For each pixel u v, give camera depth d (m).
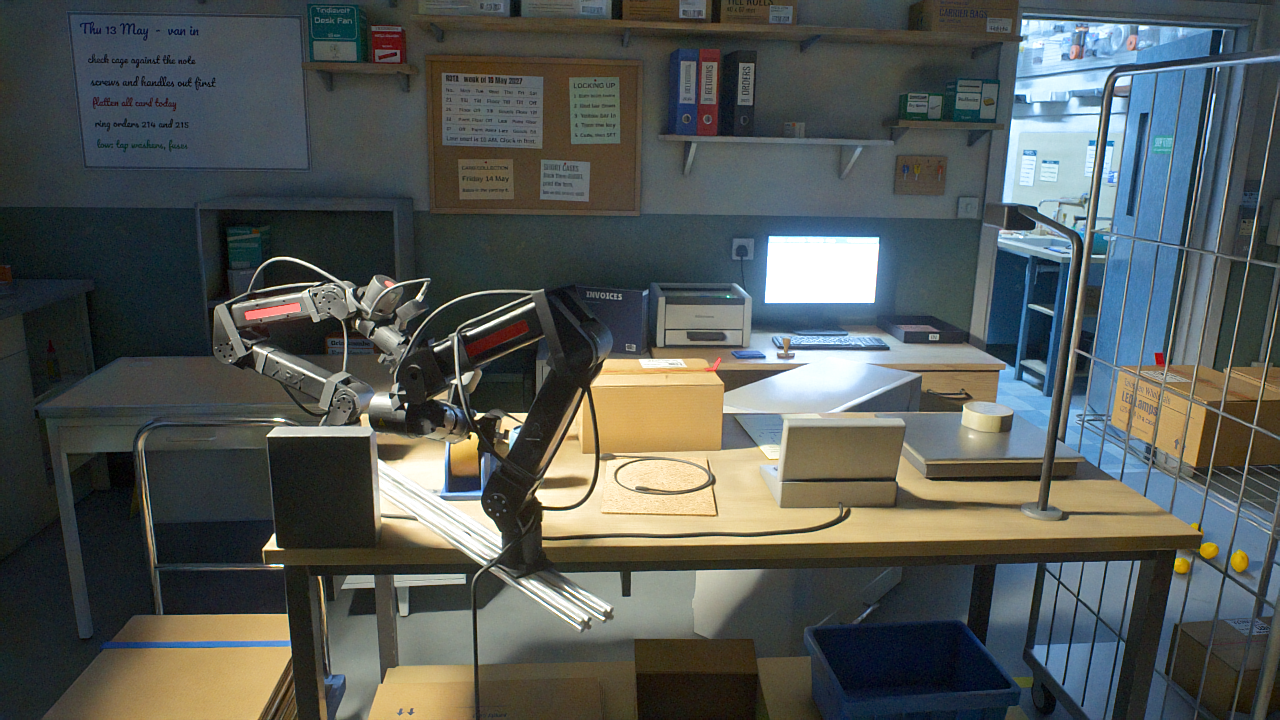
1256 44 3.722
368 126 3.545
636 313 3.282
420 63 3.503
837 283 3.695
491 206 3.645
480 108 3.548
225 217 3.503
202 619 2.038
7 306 3.012
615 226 3.718
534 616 2.869
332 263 3.665
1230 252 3.941
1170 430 1.970
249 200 3.352
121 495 3.722
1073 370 2.239
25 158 3.471
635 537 1.486
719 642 2.060
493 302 3.756
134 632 1.975
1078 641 2.778
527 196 3.647
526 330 1.221
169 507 3.148
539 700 2.043
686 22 3.287
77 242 3.565
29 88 3.410
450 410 1.336
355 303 1.666
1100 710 2.166
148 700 1.739
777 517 1.577
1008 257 6.346
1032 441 1.849
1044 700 2.384
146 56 3.413
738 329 3.488
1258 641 2.202
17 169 3.479
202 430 2.545
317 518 1.410
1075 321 2.212
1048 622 2.889
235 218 3.591
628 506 1.600
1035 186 6.741
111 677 1.809
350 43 3.296
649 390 1.856
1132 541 1.531
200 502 3.160
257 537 3.373
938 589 3.095
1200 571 3.253
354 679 2.510
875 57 3.631
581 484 1.708
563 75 3.543
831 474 1.614
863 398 2.671
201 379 2.760
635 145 3.630
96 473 3.752
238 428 2.558
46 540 3.294
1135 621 1.633
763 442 1.959
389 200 3.471
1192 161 4.016
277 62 3.456
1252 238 1.633
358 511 1.412
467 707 2.011
